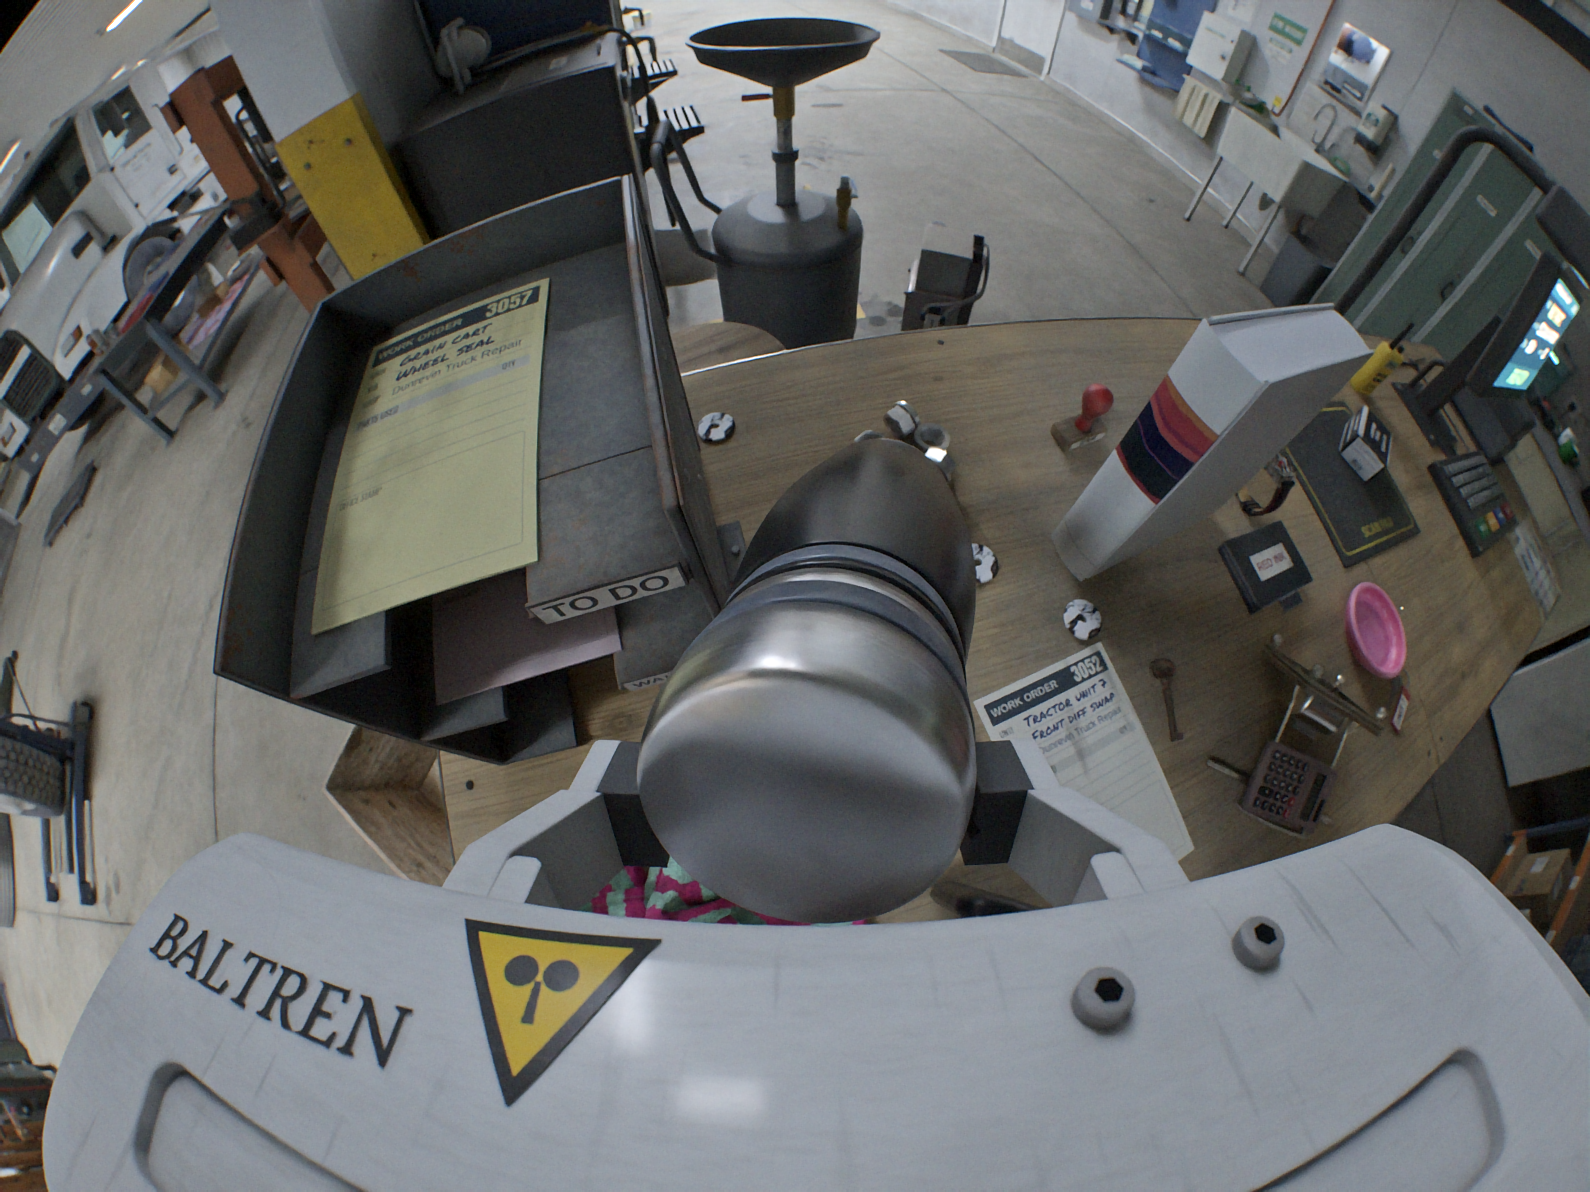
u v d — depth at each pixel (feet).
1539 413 3.068
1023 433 1.847
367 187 2.854
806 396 1.876
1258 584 1.603
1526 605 1.734
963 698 0.268
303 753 4.266
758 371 1.917
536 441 0.795
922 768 0.220
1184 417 0.992
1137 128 9.393
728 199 7.394
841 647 0.226
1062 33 9.366
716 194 7.471
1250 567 1.625
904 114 9.111
